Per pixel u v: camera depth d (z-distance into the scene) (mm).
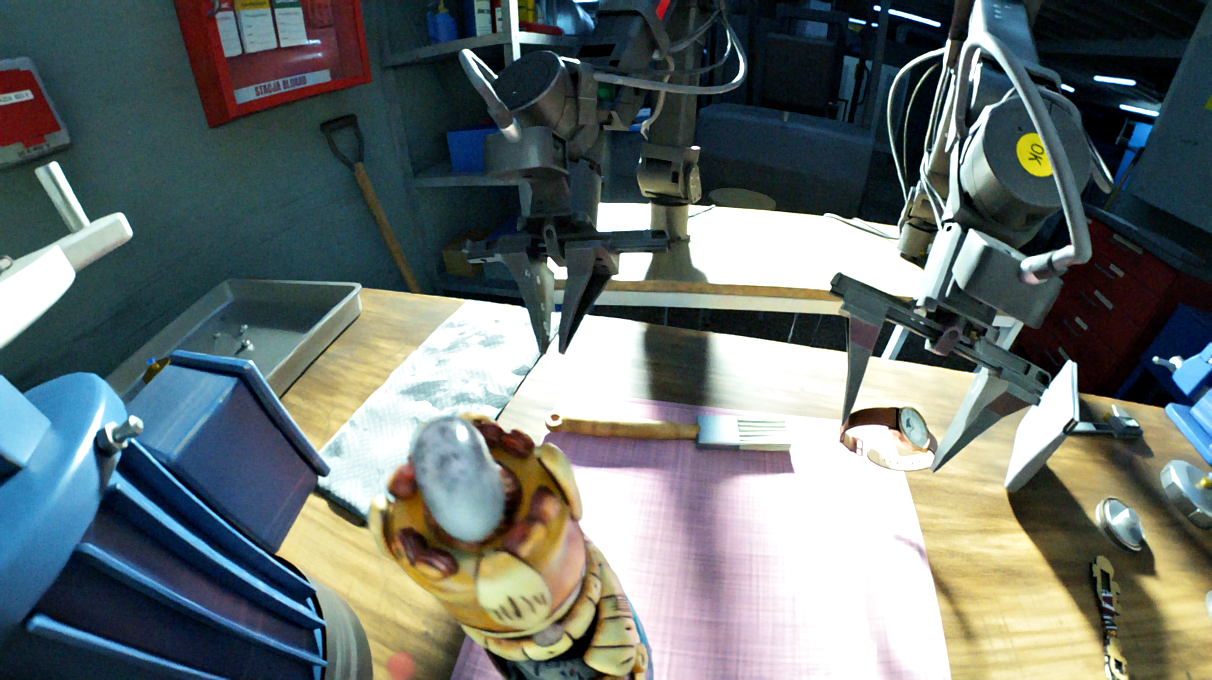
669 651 197
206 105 437
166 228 440
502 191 1690
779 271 517
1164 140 791
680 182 494
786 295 492
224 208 555
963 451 303
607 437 327
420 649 191
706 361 409
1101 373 1103
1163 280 787
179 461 94
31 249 225
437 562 56
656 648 199
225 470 116
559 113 254
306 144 715
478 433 68
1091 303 1168
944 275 200
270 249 691
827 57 1865
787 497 279
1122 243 989
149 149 369
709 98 9489
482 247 317
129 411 104
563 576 75
